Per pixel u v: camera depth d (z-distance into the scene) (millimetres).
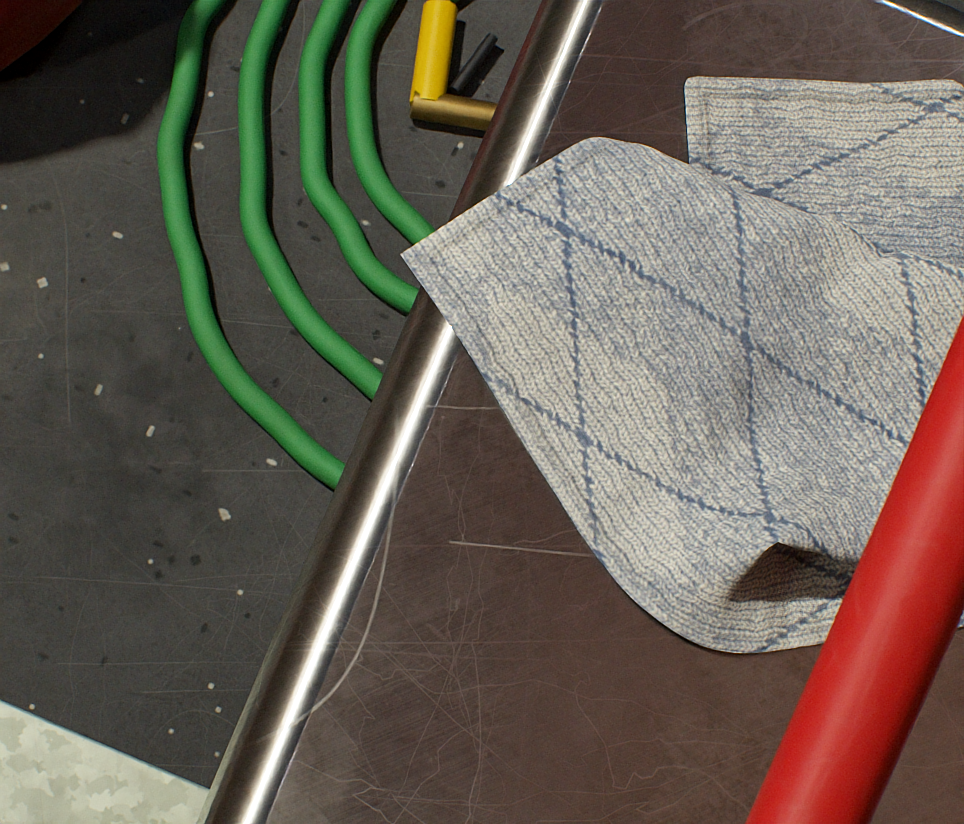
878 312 709
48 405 1699
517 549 691
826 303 714
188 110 1764
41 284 1726
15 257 1730
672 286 711
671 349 708
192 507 1689
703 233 712
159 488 1690
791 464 701
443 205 1783
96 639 1652
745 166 736
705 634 685
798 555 698
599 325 711
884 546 408
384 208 1759
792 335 711
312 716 669
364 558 686
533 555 691
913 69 756
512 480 697
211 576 1675
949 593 405
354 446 714
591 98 738
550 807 669
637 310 711
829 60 753
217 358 1704
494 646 682
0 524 1668
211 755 1637
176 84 1767
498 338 707
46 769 1014
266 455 1707
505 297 711
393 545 687
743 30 752
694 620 684
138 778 1018
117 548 1673
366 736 669
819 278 714
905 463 411
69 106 1771
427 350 710
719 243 711
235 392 1700
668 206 715
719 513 691
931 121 739
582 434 703
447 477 695
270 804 660
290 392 1724
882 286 710
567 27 749
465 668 679
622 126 737
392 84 1809
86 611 1657
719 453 705
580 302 711
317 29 1794
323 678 673
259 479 1701
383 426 703
